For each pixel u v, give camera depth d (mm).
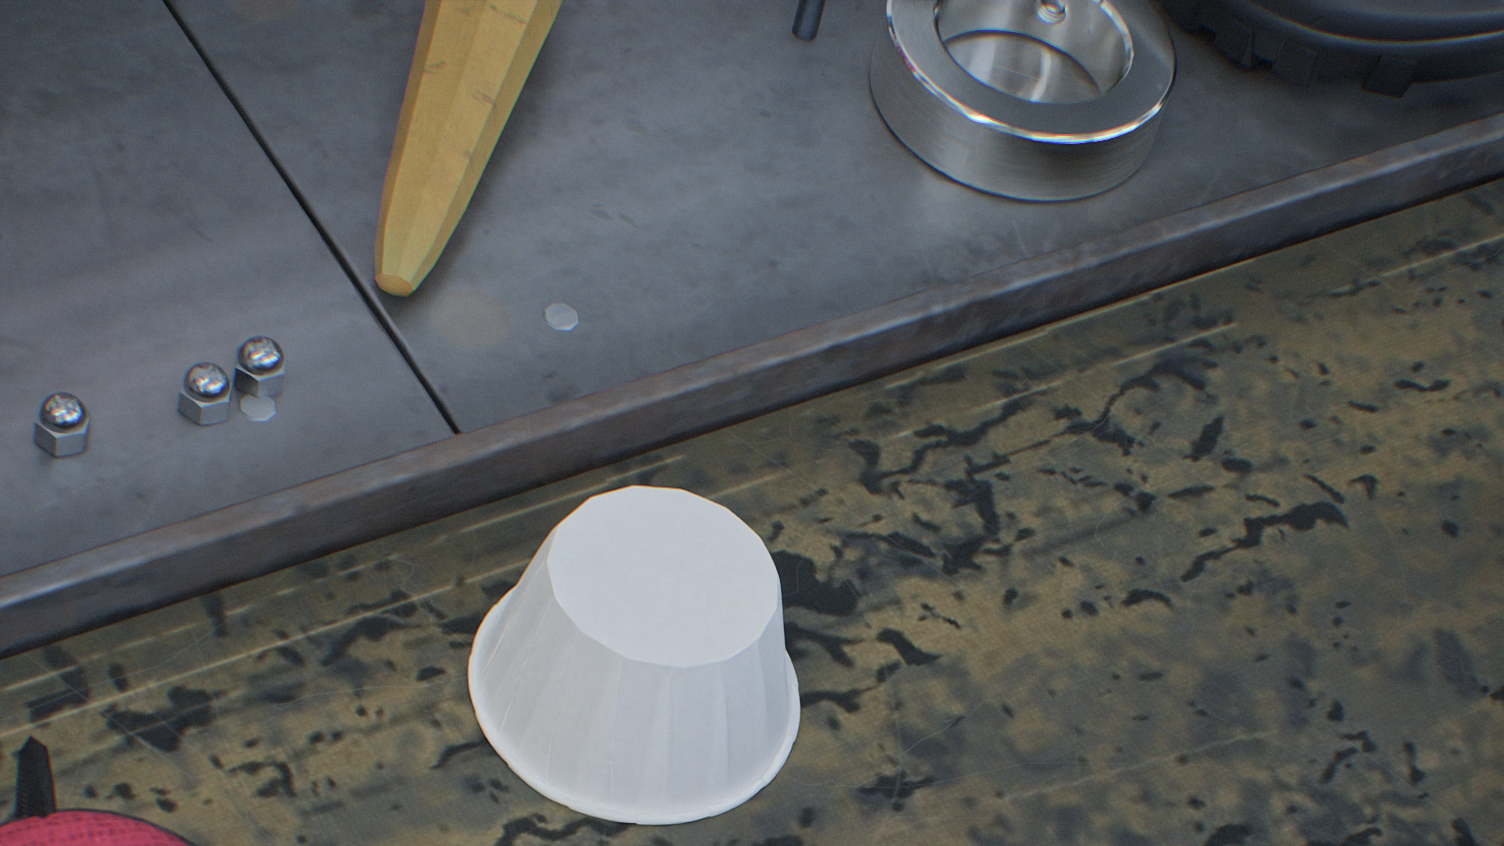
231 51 905
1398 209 967
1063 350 902
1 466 812
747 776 798
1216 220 924
